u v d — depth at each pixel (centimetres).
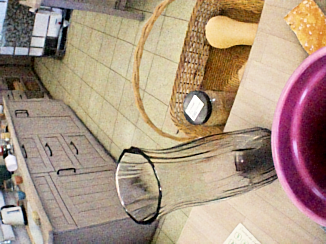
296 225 30.3
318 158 23.1
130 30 224.1
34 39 317.9
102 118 264.3
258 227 35.0
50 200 163.3
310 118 22.9
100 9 183.9
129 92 226.1
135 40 218.4
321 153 23.7
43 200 160.1
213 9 75.4
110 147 253.4
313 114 23.0
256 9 65.9
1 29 283.7
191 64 81.3
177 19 179.3
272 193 33.6
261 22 34.1
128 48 226.6
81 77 304.2
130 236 183.5
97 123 273.1
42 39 325.0
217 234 41.0
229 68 76.1
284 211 32.0
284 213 31.9
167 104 189.7
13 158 194.9
